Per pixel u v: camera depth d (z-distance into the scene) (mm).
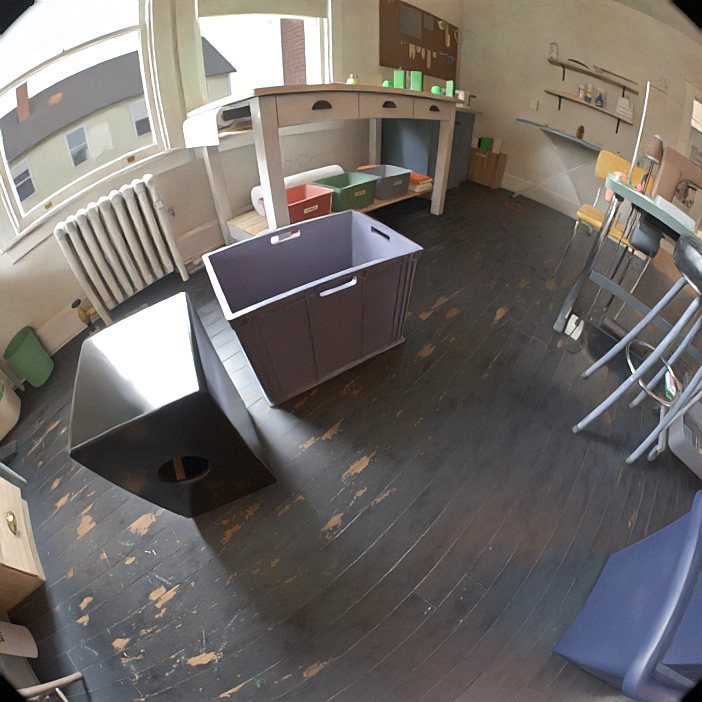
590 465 727
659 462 669
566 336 1127
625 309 1293
